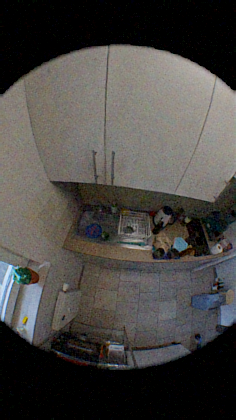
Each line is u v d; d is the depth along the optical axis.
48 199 0.566
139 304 1.049
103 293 1.153
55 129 0.308
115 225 0.980
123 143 0.355
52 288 0.562
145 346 0.528
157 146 0.343
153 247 0.834
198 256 0.748
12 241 0.292
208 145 0.277
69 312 0.607
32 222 0.436
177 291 1.143
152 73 0.131
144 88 0.181
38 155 0.399
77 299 0.869
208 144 0.274
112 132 0.324
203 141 0.273
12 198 0.293
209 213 1.024
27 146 0.307
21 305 0.255
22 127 0.233
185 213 1.087
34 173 0.406
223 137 0.223
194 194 0.490
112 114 0.269
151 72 0.128
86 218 1.131
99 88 0.191
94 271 1.380
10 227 0.286
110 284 1.259
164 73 0.121
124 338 0.651
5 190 0.250
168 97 0.189
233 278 0.754
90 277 1.306
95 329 0.685
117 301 1.081
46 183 0.522
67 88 0.177
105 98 0.226
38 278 0.415
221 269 1.094
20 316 0.198
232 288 0.675
